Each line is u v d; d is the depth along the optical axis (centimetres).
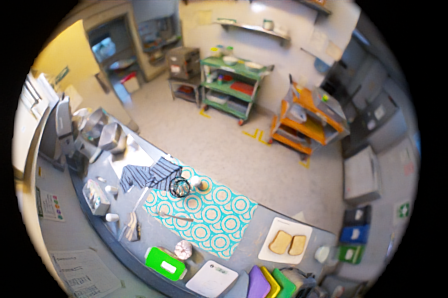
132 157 58.6
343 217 112.4
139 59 179.3
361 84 97.8
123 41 264.4
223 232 45.1
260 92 167.0
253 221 47.5
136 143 59.1
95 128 47.1
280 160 161.4
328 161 164.0
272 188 143.1
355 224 80.4
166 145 165.1
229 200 51.7
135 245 37.9
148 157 59.2
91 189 39.6
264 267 33.7
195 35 119.7
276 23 59.7
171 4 110.3
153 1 73.2
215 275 33.8
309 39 59.0
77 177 45.3
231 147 167.4
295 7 32.5
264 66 119.6
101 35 136.9
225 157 160.4
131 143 54.8
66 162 41.8
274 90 150.1
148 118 188.2
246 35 96.8
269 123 191.6
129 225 39.1
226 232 45.1
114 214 41.3
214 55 110.7
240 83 151.5
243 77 158.9
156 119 187.0
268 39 89.0
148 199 49.5
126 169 54.3
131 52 352.2
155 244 40.1
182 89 192.0
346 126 89.2
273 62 114.0
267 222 47.1
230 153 163.3
